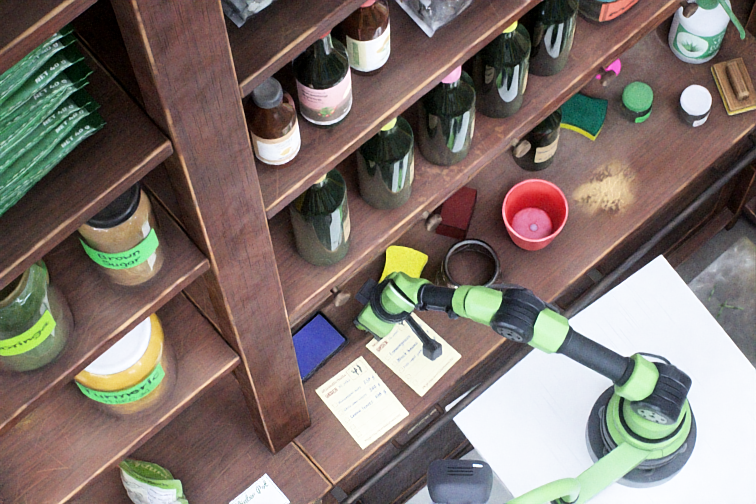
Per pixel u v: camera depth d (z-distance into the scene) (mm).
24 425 2399
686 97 3110
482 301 2693
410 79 2113
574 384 3054
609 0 2468
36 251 1695
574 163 3138
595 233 3097
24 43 1381
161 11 1493
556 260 3082
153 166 1738
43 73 1548
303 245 2403
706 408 3038
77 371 2023
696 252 4034
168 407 2405
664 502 2987
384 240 2484
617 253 3497
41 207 1702
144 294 2033
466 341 3039
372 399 3006
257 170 2079
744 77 3164
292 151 2046
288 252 2472
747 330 3975
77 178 1711
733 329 3976
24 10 1380
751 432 3023
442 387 3014
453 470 2549
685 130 3156
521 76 2421
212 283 2168
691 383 2757
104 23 1763
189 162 1782
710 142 3148
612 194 3119
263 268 2195
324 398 3007
